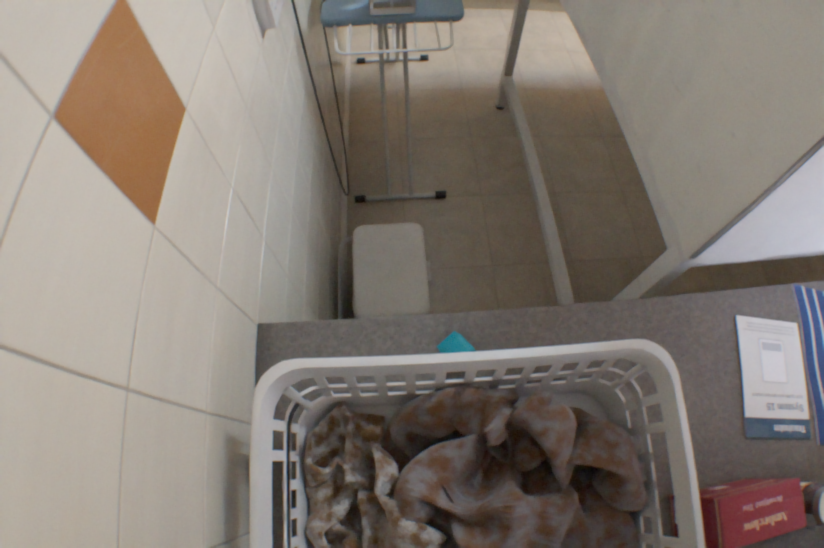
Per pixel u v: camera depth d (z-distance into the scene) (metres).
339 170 1.715
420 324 0.648
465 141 1.946
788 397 0.587
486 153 1.918
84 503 0.232
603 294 1.643
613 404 0.569
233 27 0.557
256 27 0.662
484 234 1.748
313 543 0.488
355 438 0.567
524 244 1.731
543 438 0.466
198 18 0.442
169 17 0.375
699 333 0.640
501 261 1.699
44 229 0.226
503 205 1.805
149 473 0.317
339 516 0.508
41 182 0.222
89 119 0.268
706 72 0.578
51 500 0.203
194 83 0.447
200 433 0.423
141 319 0.337
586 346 0.481
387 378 0.615
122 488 0.277
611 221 1.780
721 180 0.589
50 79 0.223
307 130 1.099
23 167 0.206
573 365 0.622
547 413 0.476
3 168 0.190
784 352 0.619
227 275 0.542
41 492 0.197
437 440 0.565
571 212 1.796
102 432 0.266
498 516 0.446
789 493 0.424
